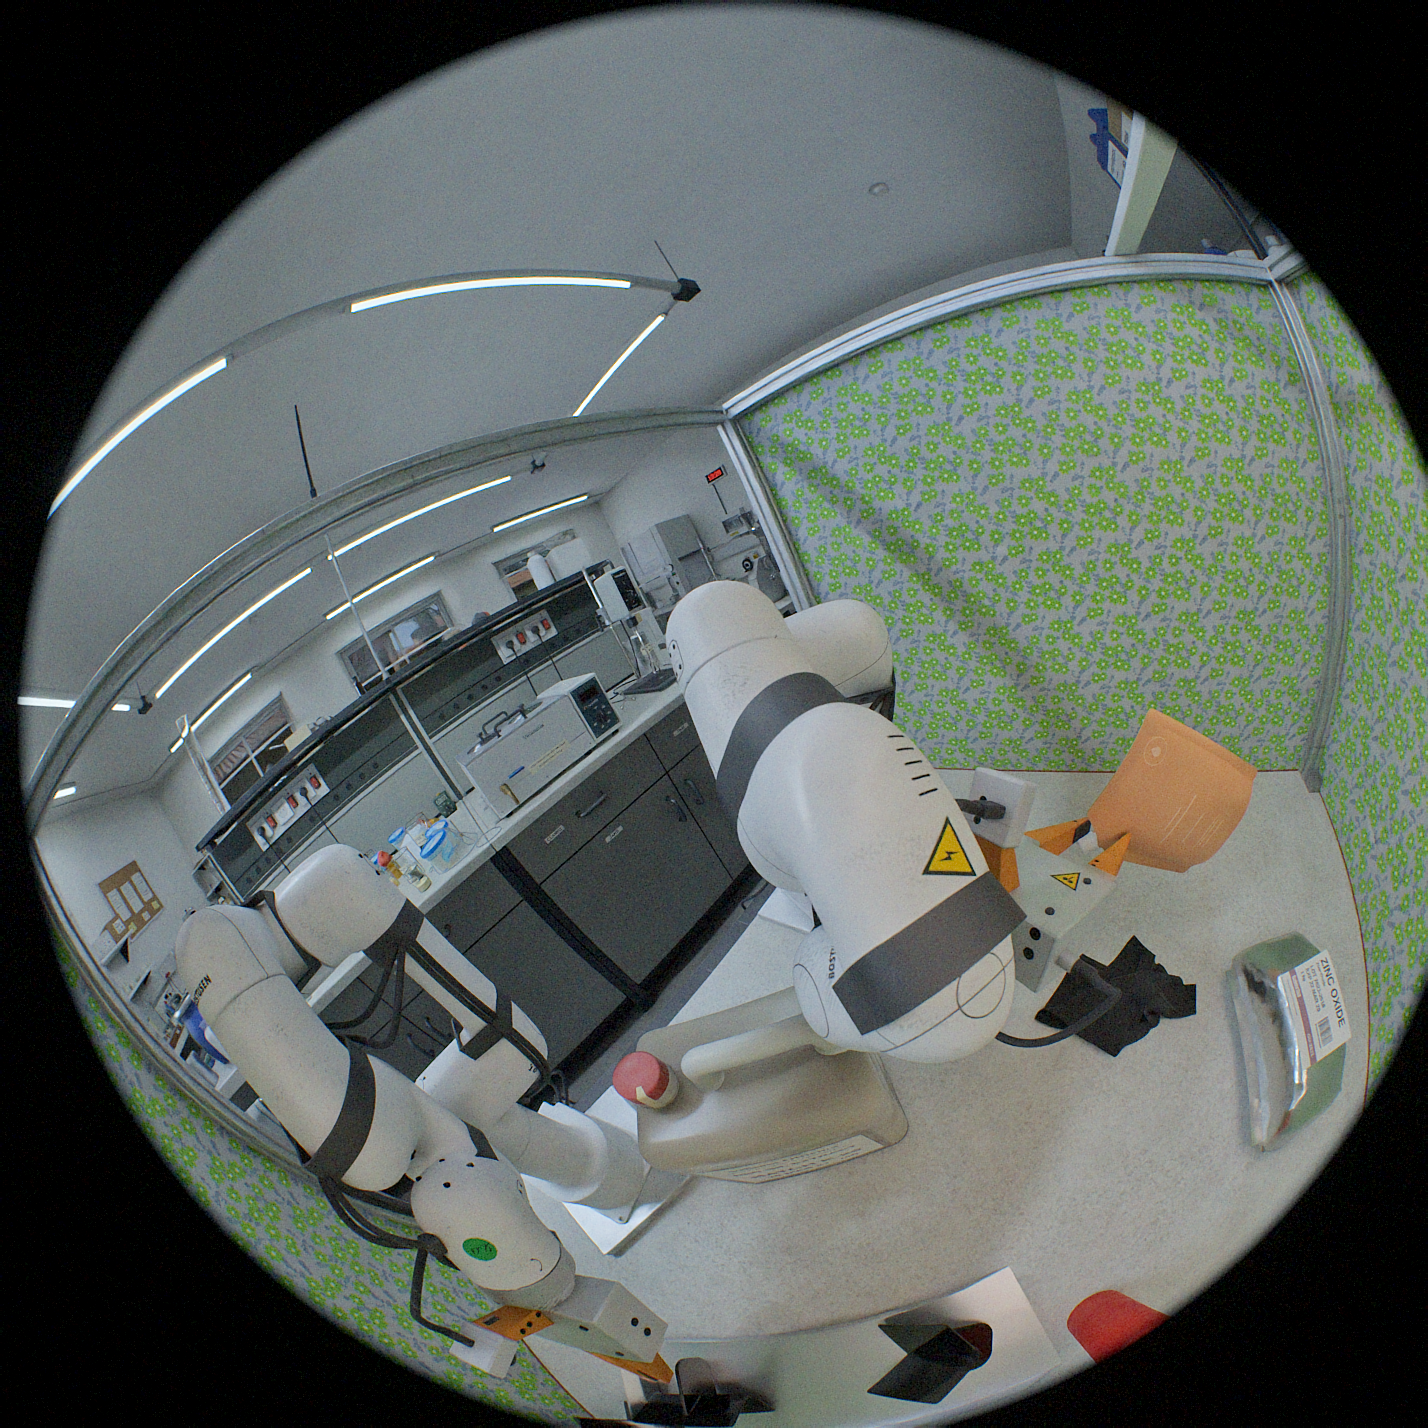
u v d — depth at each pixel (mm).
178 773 1599
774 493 651
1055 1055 264
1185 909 289
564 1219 228
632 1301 72
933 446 460
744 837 203
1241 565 247
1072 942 168
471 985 241
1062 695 541
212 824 1982
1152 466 281
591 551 5955
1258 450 146
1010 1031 318
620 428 437
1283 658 238
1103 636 452
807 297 1978
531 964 1033
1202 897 281
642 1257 182
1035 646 533
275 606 1930
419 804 1362
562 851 1137
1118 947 319
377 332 707
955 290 276
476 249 616
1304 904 142
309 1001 521
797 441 569
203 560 785
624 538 6093
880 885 133
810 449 566
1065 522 408
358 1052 128
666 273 1337
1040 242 994
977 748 696
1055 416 332
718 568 5318
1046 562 457
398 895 234
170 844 1294
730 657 222
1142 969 268
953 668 645
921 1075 324
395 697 1292
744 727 197
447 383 1399
